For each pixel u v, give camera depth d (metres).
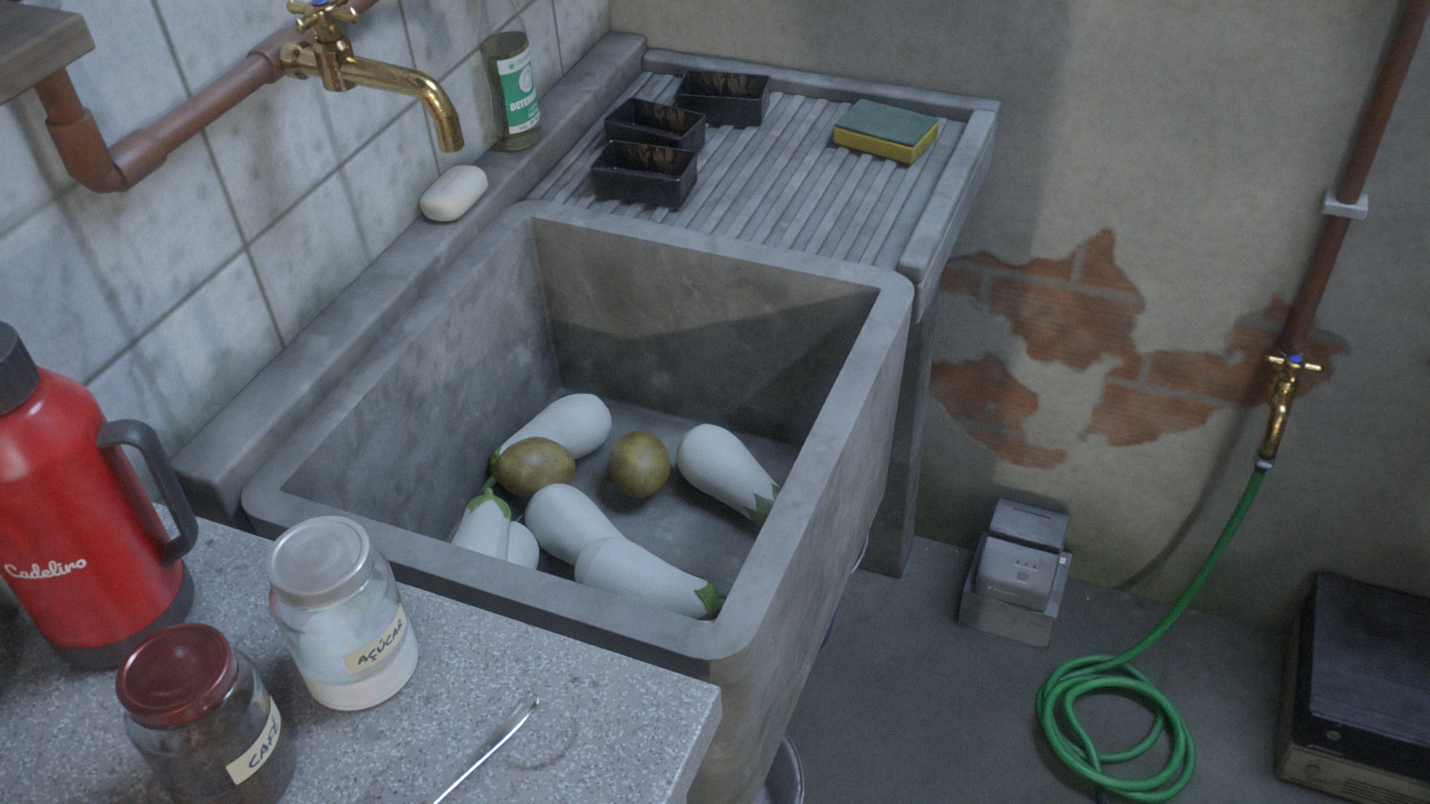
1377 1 1.291
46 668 0.915
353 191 1.239
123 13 0.926
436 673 0.896
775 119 1.560
